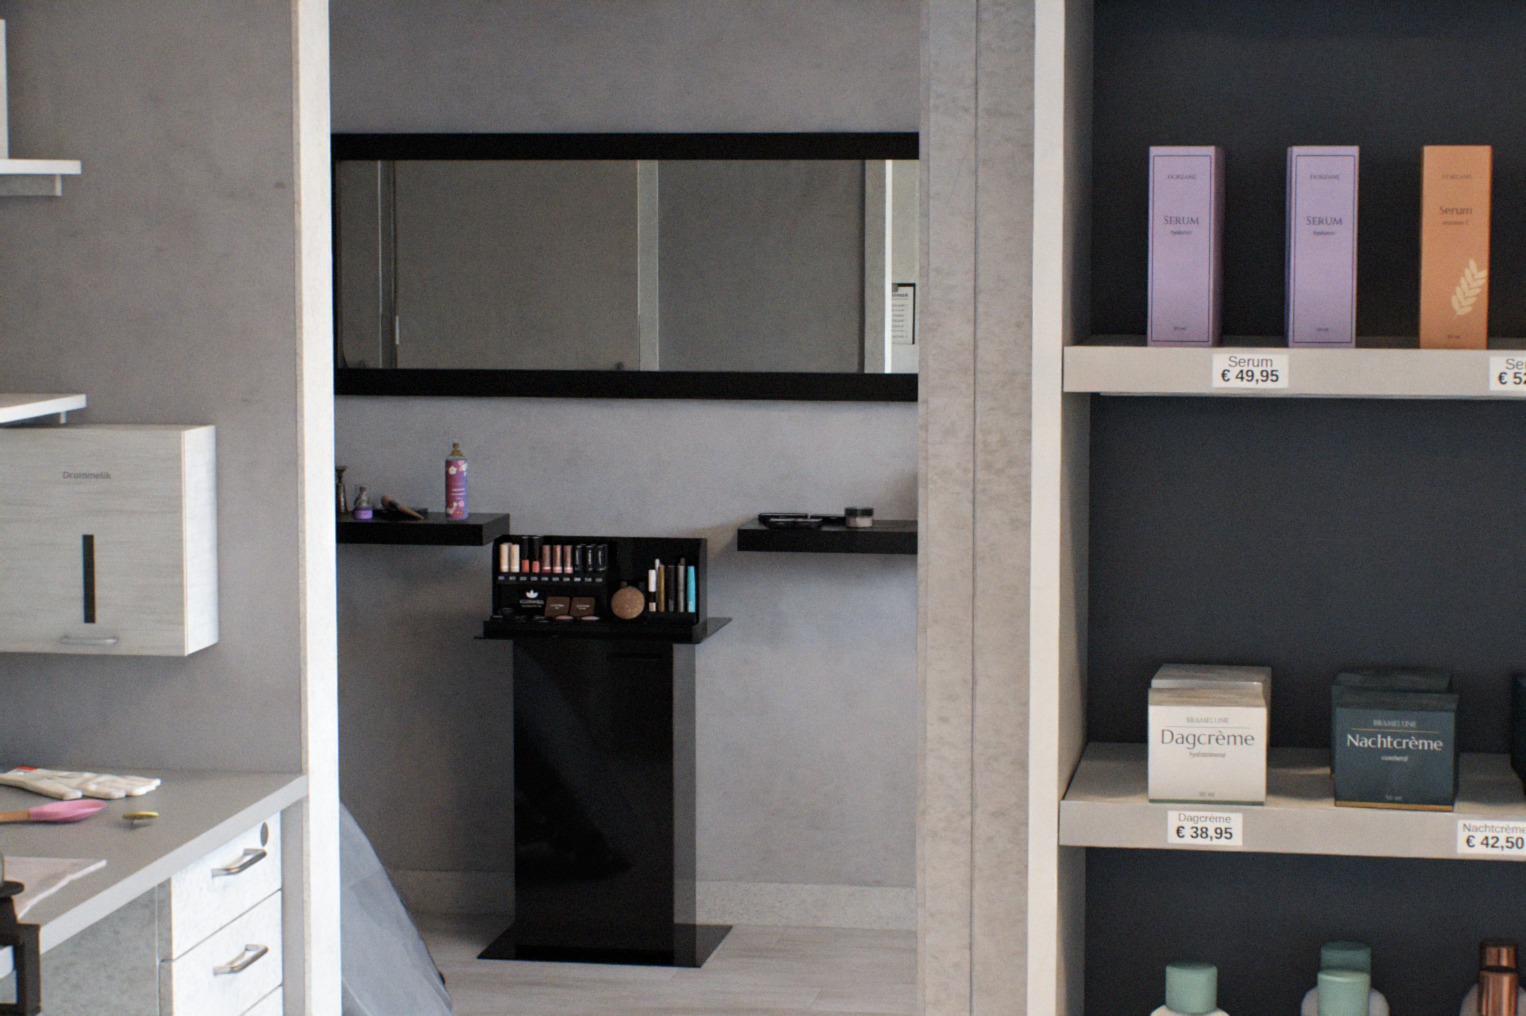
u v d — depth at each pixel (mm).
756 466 7551
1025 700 2308
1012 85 2268
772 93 7462
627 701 7257
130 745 4600
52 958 4177
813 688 7579
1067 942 2135
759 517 7499
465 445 7661
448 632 7711
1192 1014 2083
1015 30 2264
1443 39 2192
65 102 4525
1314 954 2265
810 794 7605
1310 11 2204
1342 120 2208
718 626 7392
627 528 7616
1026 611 2301
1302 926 2265
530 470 7641
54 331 4559
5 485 4452
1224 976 2277
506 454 7646
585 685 7269
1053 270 2005
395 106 7610
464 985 7068
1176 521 2252
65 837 4113
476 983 7086
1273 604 2247
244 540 4543
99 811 4283
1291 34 2208
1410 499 2224
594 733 7276
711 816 7649
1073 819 2037
